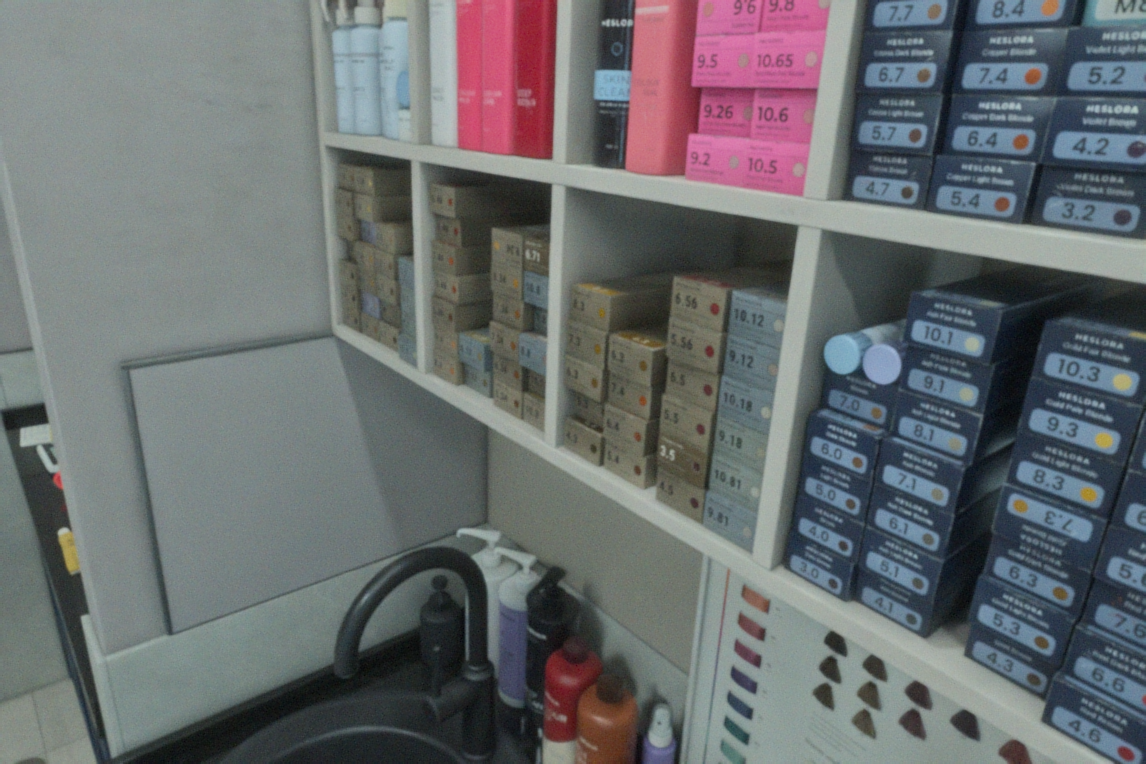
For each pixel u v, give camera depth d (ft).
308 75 3.134
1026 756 2.073
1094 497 1.242
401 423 3.874
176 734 3.538
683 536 1.949
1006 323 1.319
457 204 2.573
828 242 1.515
